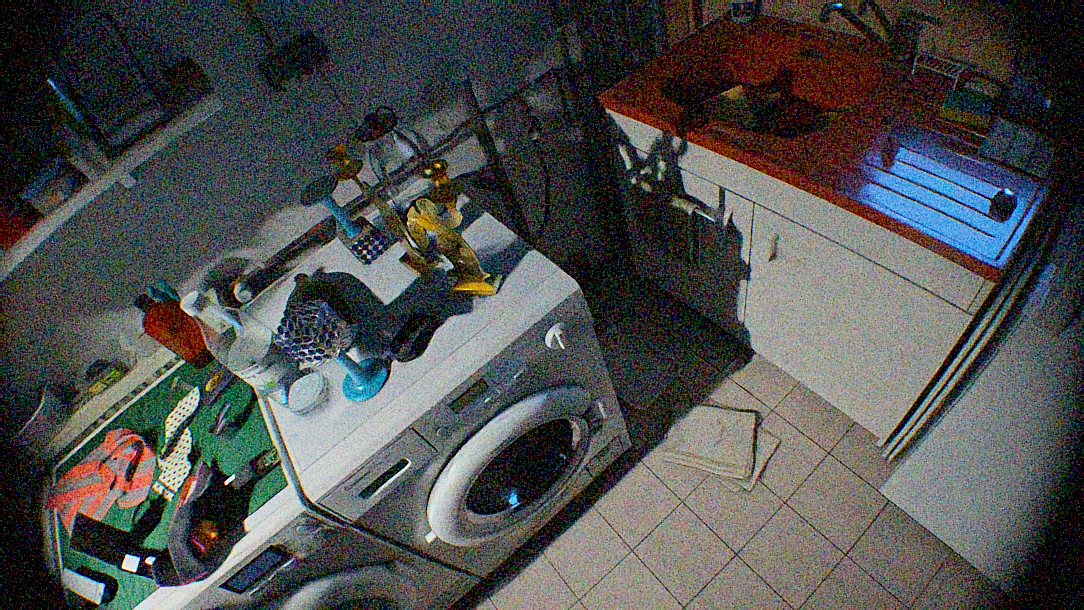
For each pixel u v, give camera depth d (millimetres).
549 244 1818
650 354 1729
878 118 990
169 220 1017
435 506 964
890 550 1170
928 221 802
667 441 1496
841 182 909
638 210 1455
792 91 1373
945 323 874
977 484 883
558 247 1858
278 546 781
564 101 1467
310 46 960
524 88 1360
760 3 1366
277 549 781
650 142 1290
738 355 1641
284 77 934
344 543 893
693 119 1149
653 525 1387
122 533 802
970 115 891
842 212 927
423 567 1131
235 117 997
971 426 815
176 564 710
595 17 1360
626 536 1389
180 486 857
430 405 837
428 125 1285
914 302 910
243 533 764
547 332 915
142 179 941
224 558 744
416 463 883
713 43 1349
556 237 1822
